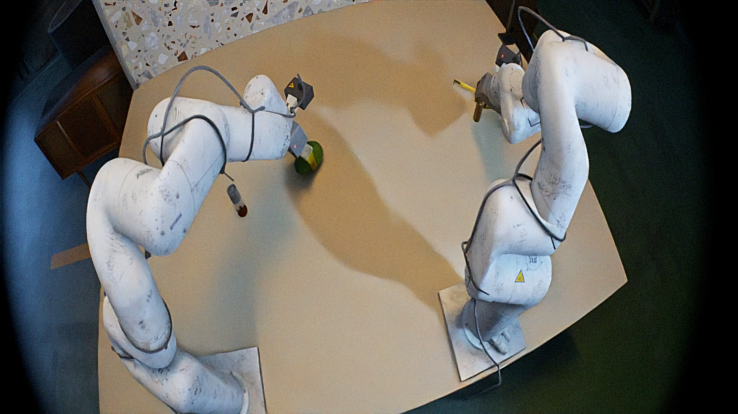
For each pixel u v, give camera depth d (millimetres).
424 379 754
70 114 1614
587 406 1296
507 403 1392
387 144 1061
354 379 766
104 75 1649
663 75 2427
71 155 1833
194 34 1279
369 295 857
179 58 1331
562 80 362
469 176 993
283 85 1211
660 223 1690
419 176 1003
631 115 2153
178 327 832
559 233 443
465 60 1222
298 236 942
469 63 1214
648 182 1851
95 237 336
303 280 885
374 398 742
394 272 880
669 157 1938
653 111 2176
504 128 746
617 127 369
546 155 411
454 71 1195
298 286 878
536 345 755
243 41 1364
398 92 1158
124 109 1839
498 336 725
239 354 786
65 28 2216
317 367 783
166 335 436
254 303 861
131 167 357
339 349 800
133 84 1296
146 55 1246
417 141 1060
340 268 894
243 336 822
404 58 1236
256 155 602
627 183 1865
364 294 859
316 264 903
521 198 457
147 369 469
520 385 1422
